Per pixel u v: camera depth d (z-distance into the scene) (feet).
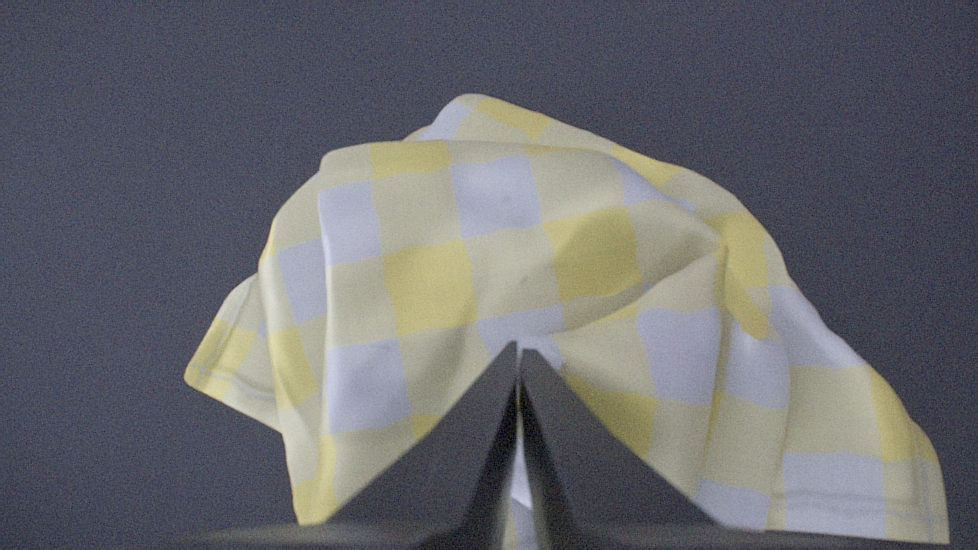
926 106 0.529
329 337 0.455
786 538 0.178
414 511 0.237
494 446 0.292
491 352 0.454
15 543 0.506
